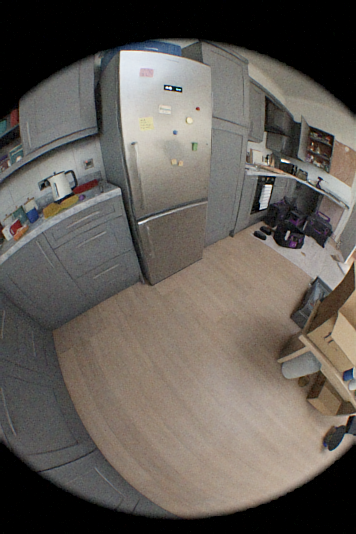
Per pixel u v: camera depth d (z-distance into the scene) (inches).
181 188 33.82
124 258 42.77
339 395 16.28
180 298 51.63
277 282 54.55
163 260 47.70
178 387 33.16
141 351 39.94
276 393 28.38
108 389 31.71
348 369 13.23
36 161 20.44
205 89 13.94
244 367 35.44
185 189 34.68
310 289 46.75
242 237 74.61
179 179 31.63
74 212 24.93
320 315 22.18
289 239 64.46
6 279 19.83
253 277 56.67
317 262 62.10
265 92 21.69
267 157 76.91
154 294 52.94
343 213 62.05
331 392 18.59
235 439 21.25
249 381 32.49
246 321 44.88
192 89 13.46
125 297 52.29
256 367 34.90
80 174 34.33
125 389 32.26
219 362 37.22
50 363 28.11
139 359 38.34
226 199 52.35
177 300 51.15
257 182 55.73
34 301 29.39
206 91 14.52
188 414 27.94
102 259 38.07
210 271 59.24
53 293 33.08
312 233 75.34
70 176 32.46
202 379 34.37
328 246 73.88
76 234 28.91
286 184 74.16
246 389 31.08
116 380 33.78
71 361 35.78
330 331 17.18
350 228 57.18
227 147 35.01
